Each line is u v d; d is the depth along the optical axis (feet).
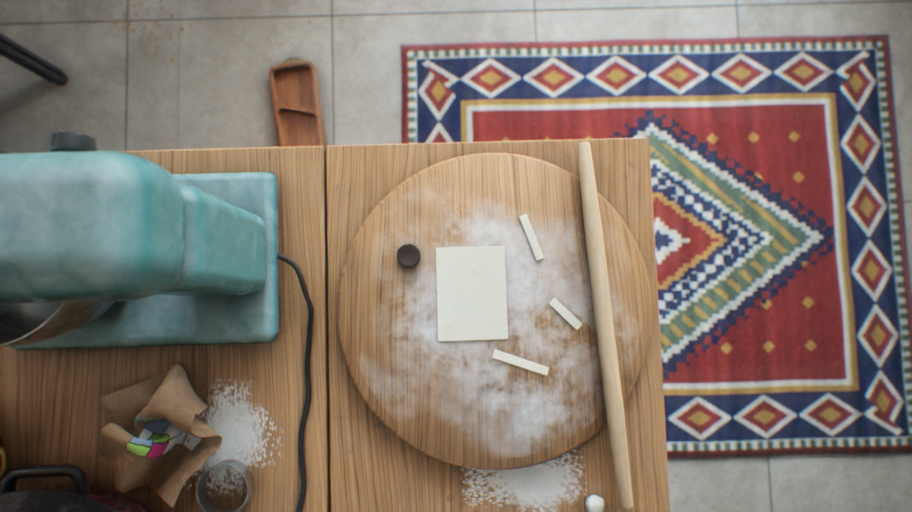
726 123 5.011
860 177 4.982
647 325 2.227
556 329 2.220
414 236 2.240
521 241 2.245
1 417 2.229
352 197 2.307
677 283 4.899
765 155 4.991
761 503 4.783
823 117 5.022
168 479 2.137
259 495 2.213
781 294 4.898
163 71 5.032
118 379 2.244
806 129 5.012
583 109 5.011
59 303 2.082
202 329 2.147
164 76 5.029
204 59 5.043
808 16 5.115
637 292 2.237
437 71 5.028
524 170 2.267
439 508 2.218
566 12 5.102
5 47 4.317
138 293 1.338
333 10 5.086
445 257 2.229
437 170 2.262
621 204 2.323
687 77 5.041
